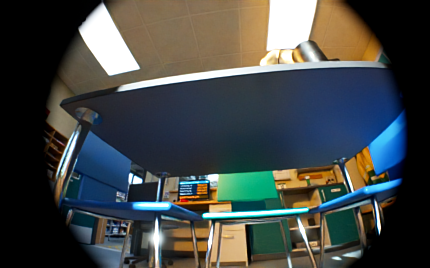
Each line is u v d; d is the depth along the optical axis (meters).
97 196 0.589
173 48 2.144
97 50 2.001
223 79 0.383
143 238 2.435
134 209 0.378
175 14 1.763
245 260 1.624
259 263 1.698
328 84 0.399
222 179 1.122
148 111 0.472
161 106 0.456
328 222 1.934
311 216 2.333
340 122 0.550
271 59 0.822
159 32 1.936
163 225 1.603
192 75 0.389
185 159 0.783
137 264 1.563
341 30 1.906
